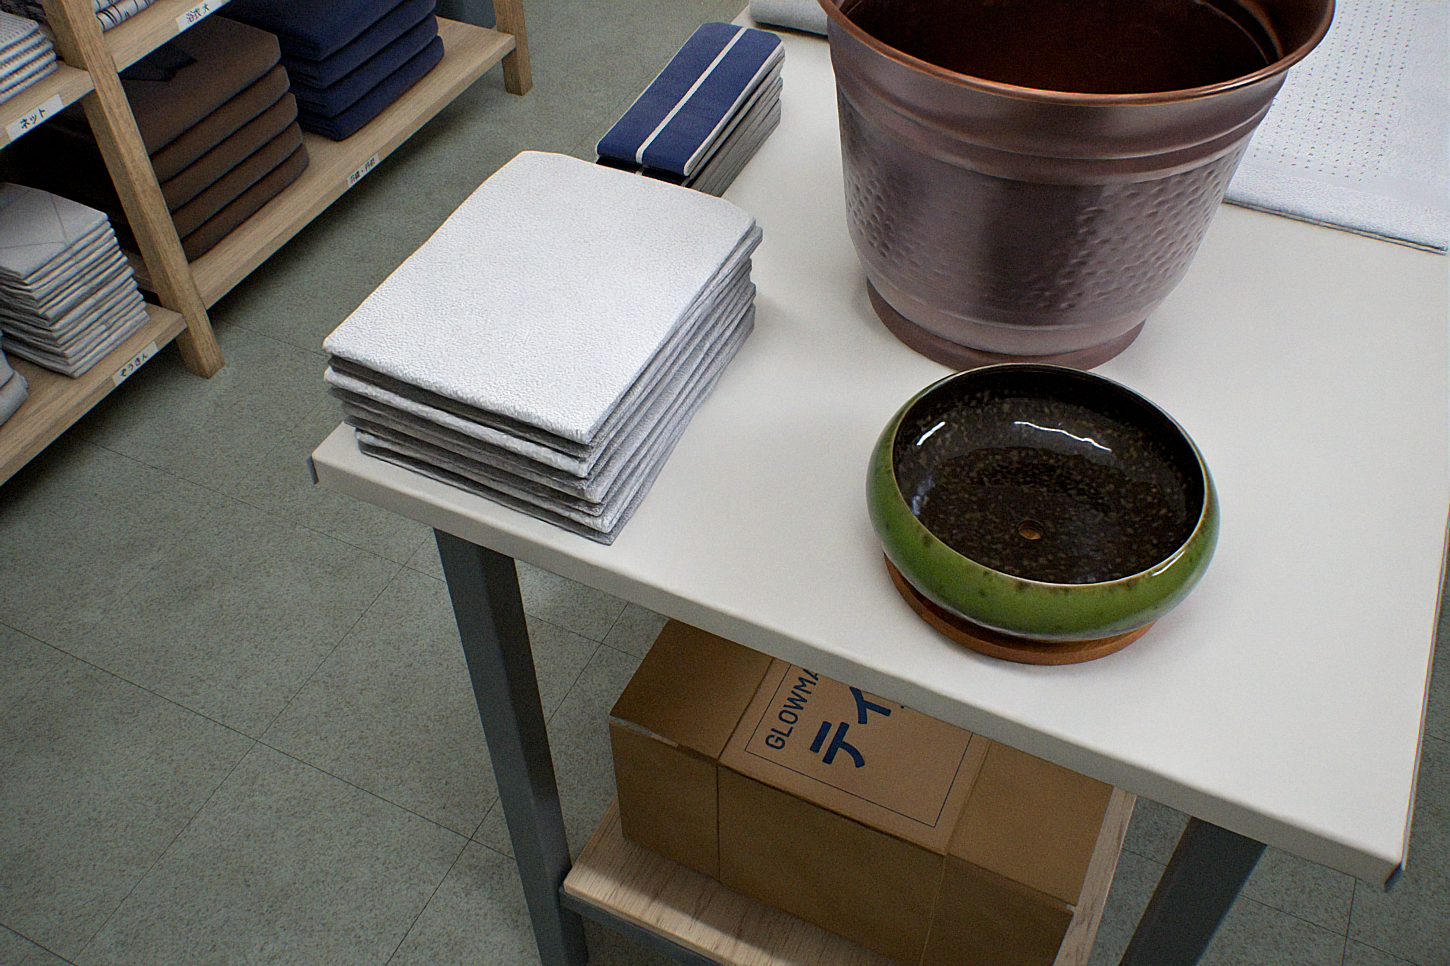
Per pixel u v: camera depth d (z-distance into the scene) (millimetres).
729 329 819
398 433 765
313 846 1491
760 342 859
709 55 973
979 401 767
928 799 1025
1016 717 660
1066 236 720
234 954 1405
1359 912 1428
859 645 691
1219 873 742
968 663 682
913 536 660
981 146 687
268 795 1536
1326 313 875
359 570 1770
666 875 1207
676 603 724
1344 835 614
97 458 1920
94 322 1840
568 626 1703
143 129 1857
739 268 790
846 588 717
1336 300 884
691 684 1102
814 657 700
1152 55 859
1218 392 823
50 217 1784
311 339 2101
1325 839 617
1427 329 863
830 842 1058
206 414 1983
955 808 1020
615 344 718
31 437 1765
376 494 787
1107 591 632
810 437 798
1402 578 719
